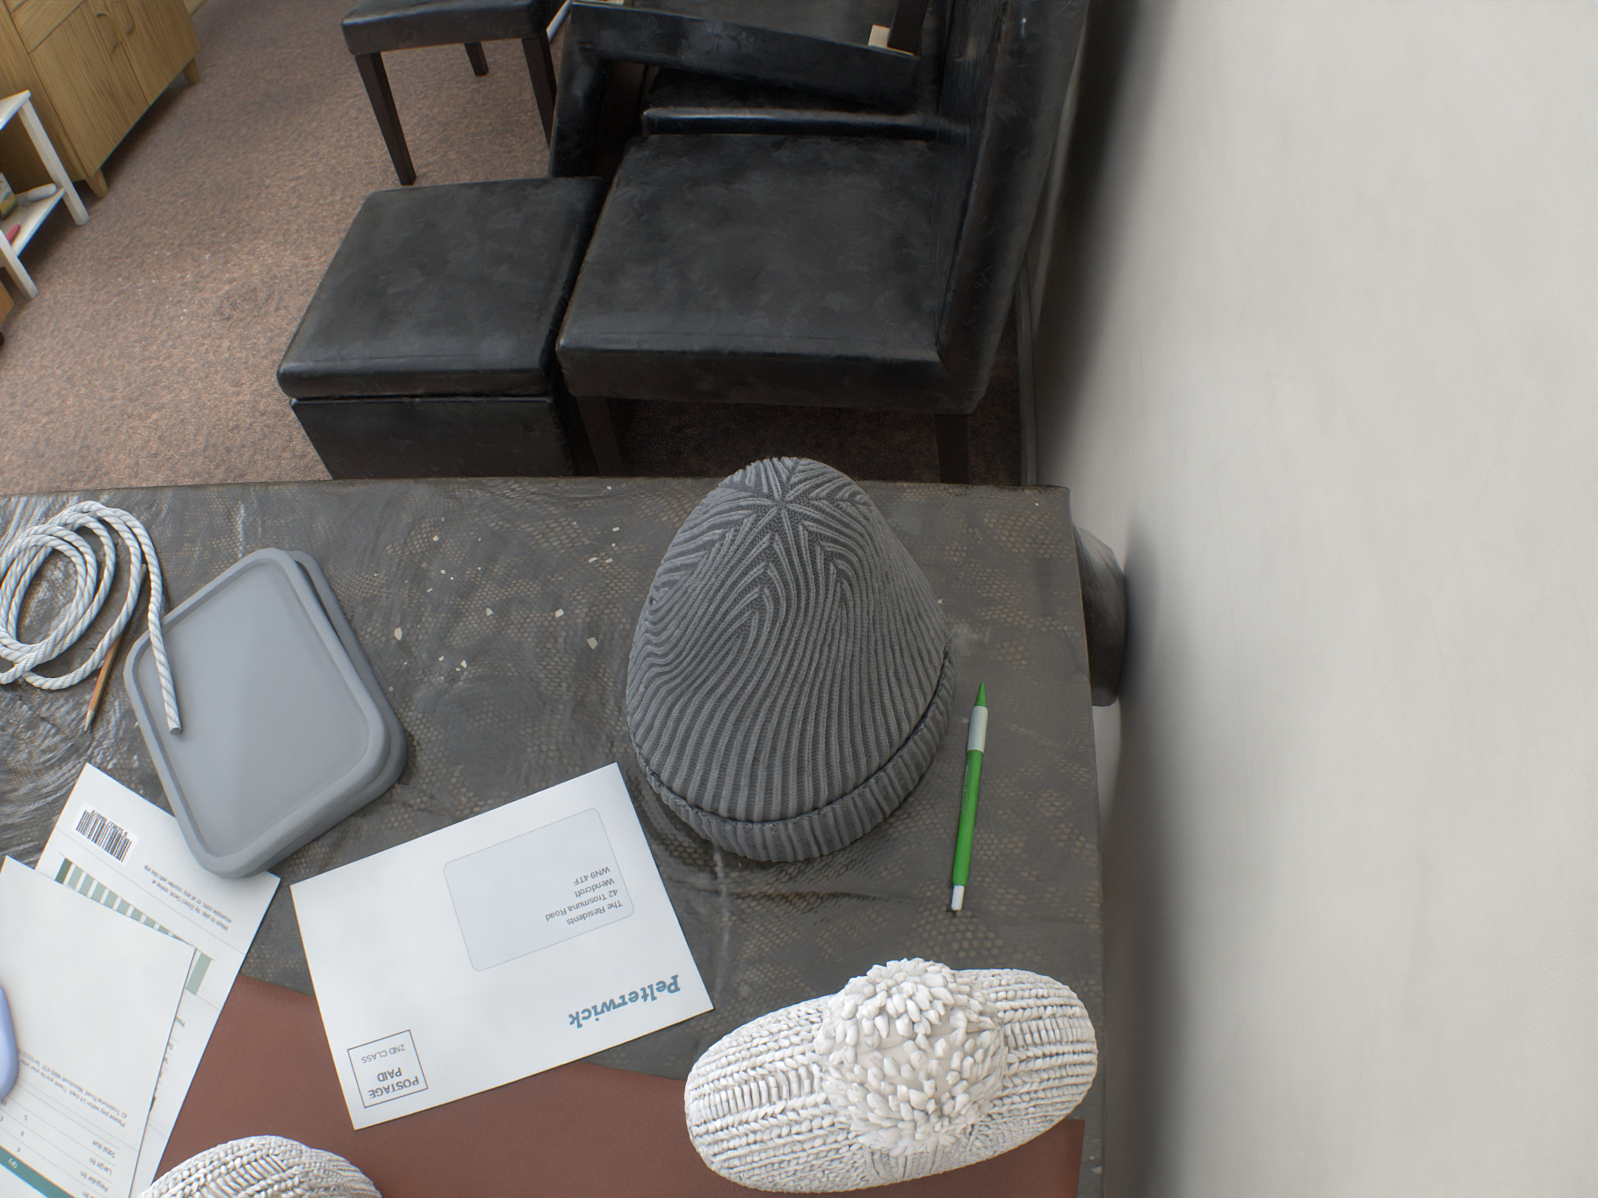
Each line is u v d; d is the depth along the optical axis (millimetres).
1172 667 733
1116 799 871
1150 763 770
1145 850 754
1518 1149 224
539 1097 537
